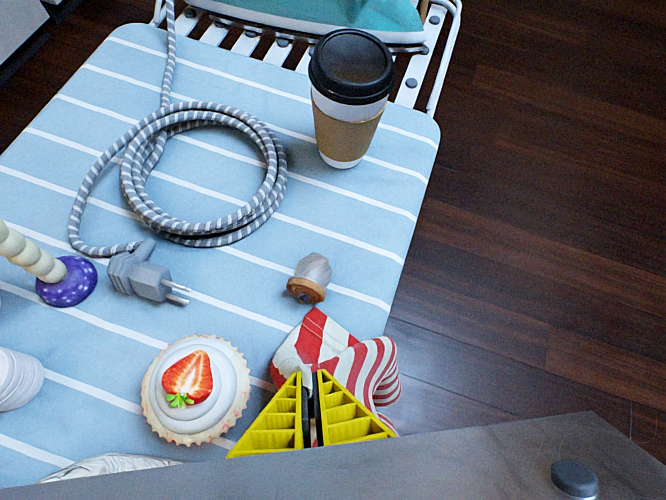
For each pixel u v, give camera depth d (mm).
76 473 238
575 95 1727
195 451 265
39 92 1487
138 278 278
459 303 1286
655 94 1771
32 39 1538
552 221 1447
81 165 347
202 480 64
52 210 328
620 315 1316
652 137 1662
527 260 1372
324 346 296
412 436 72
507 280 1334
